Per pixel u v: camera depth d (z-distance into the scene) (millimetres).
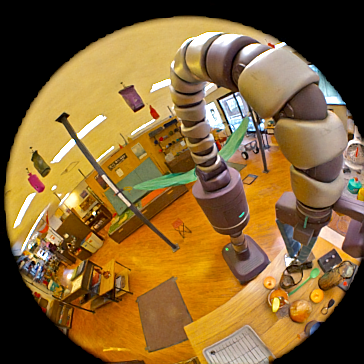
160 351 714
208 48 86
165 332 915
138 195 3408
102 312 1381
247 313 360
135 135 5303
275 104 76
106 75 645
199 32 516
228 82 110
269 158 2543
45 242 2770
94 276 1661
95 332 1022
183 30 451
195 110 300
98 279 1557
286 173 1898
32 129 439
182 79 194
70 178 2930
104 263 2608
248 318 340
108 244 3312
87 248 3210
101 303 1436
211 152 466
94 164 1050
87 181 3184
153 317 1127
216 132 5796
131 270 2012
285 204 175
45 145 783
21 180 692
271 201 1681
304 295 277
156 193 3087
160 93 1963
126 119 2330
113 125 2120
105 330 1053
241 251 997
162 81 1447
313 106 54
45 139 710
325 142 59
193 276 1433
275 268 450
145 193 3605
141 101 1074
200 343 322
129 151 3465
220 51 76
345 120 1038
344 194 403
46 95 328
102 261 2728
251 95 92
